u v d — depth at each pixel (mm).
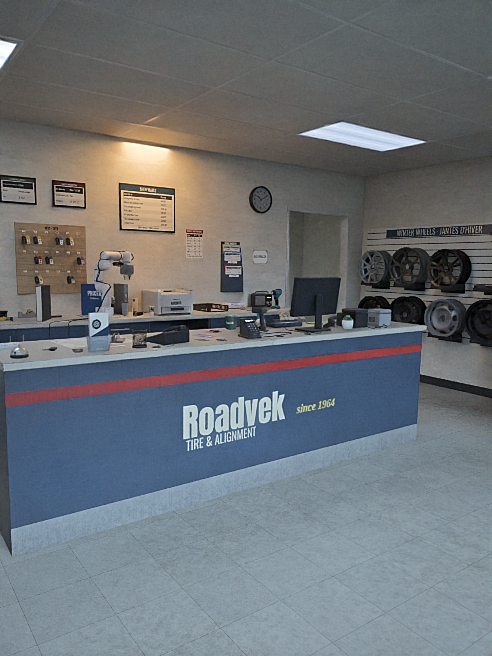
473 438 4355
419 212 6319
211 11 2484
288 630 2034
